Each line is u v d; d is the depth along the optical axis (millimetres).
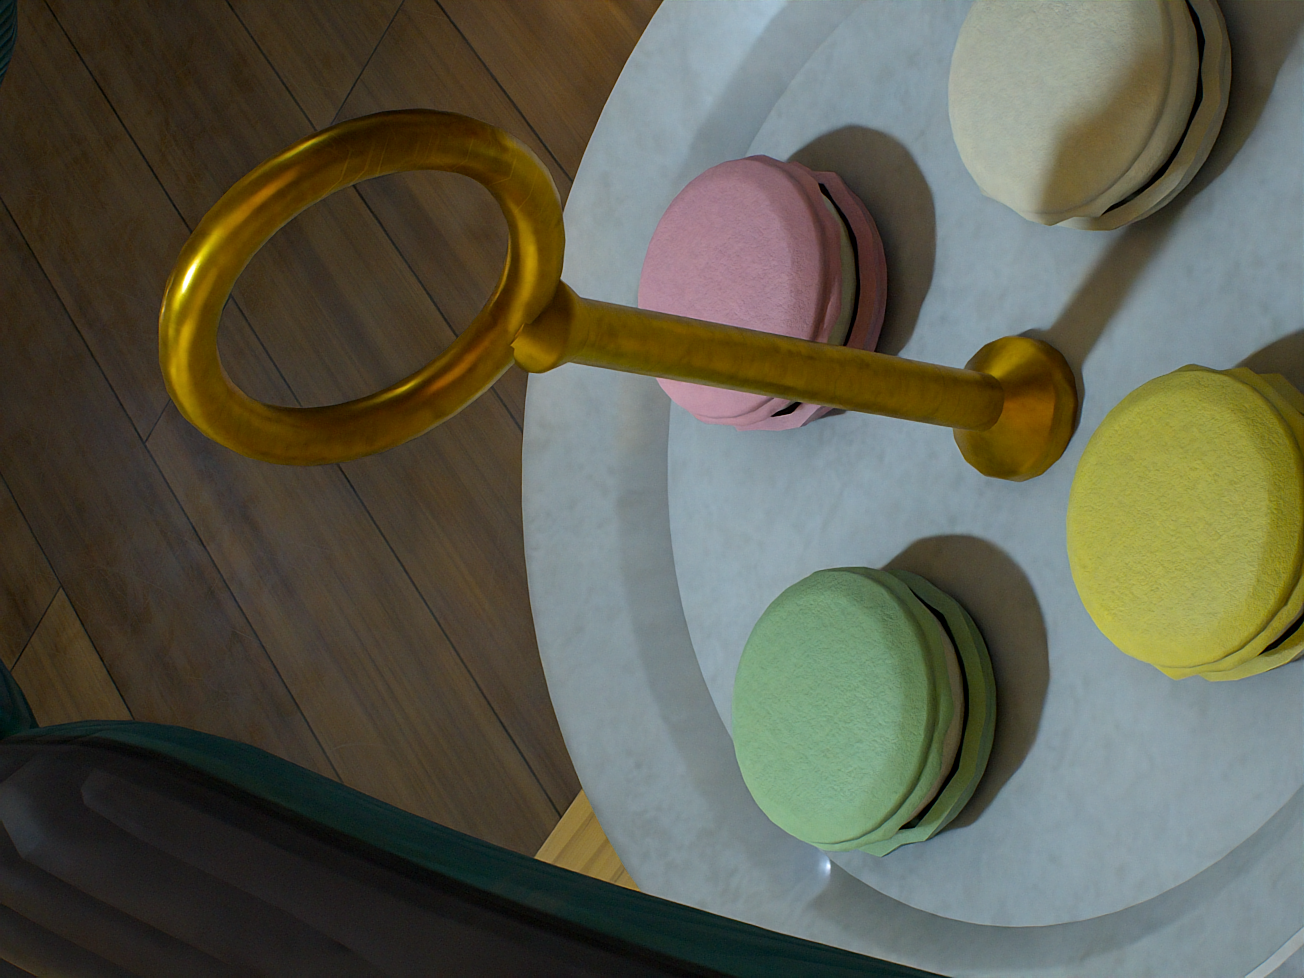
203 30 2302
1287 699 490
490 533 2037
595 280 591
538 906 70
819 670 526
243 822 70
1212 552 474
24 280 2428
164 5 2338
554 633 586
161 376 2296
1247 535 471
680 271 557
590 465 590
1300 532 469
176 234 2300
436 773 2051
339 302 2165
